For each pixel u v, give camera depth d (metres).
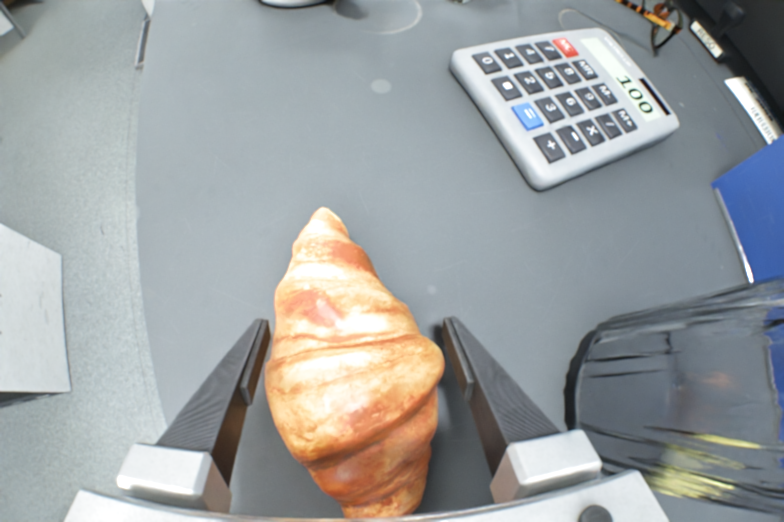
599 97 0.183
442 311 0.150
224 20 0.197
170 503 0.051
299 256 0.131
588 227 0.171
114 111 1.157
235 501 0.116
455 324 0.115
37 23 1.359
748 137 0.231
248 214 0.155
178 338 0.134
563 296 0.157
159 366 0.130
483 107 0.181
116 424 0.817
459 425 0.135
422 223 0.162
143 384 0.871
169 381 0.128
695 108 0.225
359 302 0.116
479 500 0.126
